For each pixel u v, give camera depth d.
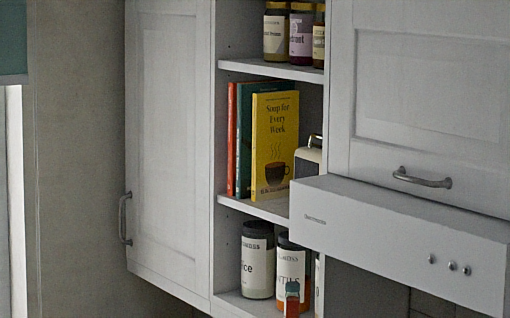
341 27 1.970
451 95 1.735
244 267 2.432
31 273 2.718
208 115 2.413
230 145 2.392
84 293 2.847
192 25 2.453
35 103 2.662
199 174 2.470
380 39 1.886
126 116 2.777
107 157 2.844
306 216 1.932
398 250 1.718
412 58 1.810
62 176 2.749
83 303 2.849
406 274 1.706
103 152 2.833
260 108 2.330
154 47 2.615
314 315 2.325
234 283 2.506
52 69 2.685
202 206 2.469
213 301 2.461
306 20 2.226
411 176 1.781
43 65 2.664
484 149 1.684
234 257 2.495
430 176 1.794
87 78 2.765
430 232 1.649
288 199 2.387
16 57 2.584
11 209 2.760
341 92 1.986
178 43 2.509
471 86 1.694
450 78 1.734
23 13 2.581
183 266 2.573
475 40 1.684
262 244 2.404
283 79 2.477
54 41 2.678
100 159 2.829
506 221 1.655
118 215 2.896
